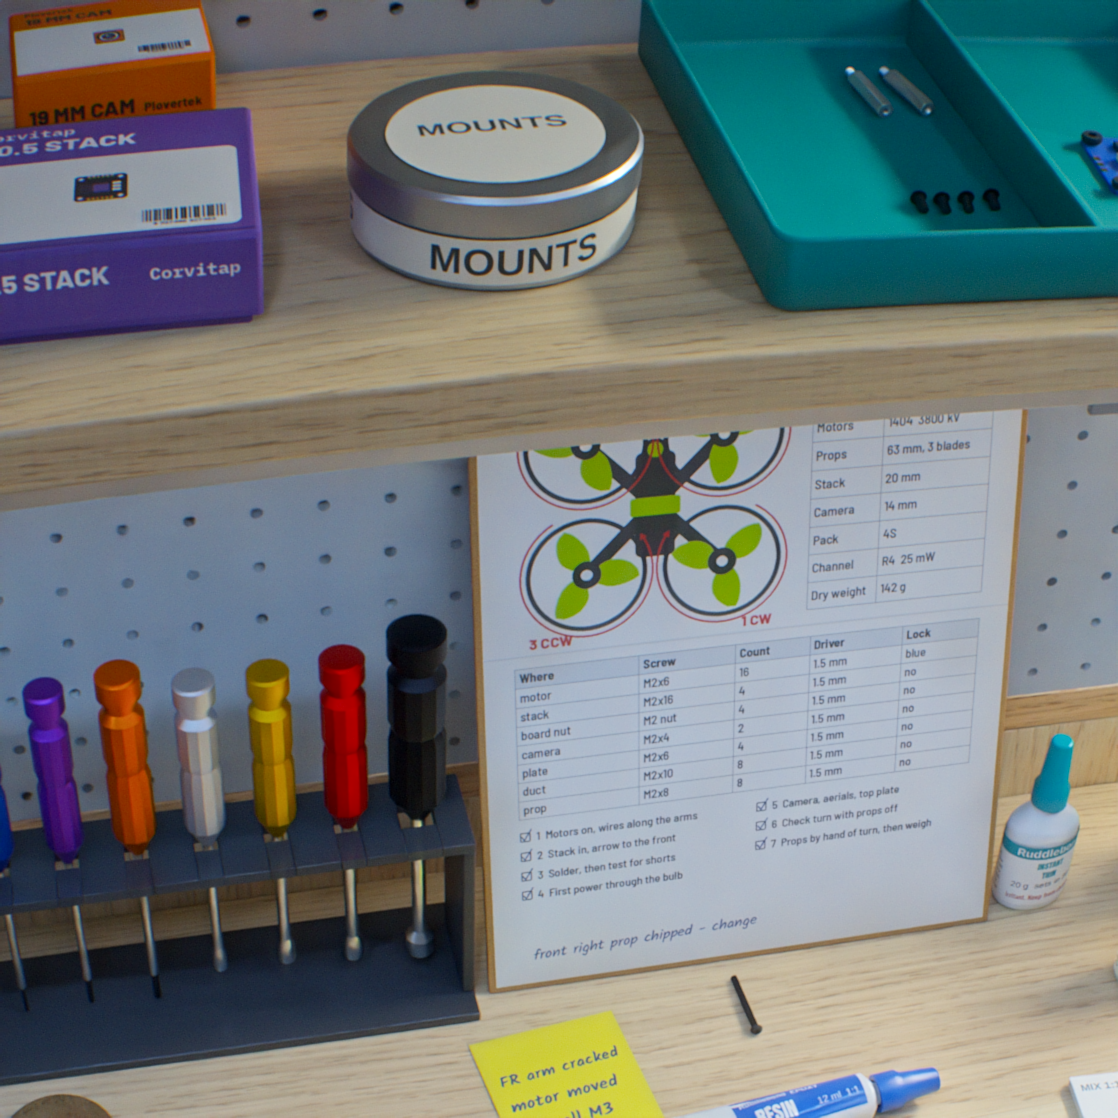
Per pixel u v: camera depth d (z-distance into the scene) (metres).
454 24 0.722
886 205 0.665
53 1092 0.880
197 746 0.822
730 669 0.897
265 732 0.827
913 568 0.898
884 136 0.698
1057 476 0.933
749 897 0.953
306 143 0.673
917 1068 0.934
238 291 0.586
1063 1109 0.924
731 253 0.642
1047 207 0.658
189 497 0.823
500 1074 0.910
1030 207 0.670
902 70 0.736
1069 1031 0.955
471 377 0.586
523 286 0.616
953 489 0.886
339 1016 0.918
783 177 0.672
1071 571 0.972
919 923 0.985
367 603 0.880
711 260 0.638
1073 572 0.973
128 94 0.629
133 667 0.800
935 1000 0.961
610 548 0.857
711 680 0.897
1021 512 0.941
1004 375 0.631
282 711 0.826
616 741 0.898
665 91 0.698
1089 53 0.763
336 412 0.580
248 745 0.912
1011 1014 0.959
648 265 0.633
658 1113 0.904
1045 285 0.633
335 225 0.637
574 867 0.921
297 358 0.586
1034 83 0.739
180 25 0.642
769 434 0.852
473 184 0.601
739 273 0.634
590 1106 0.903
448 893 0.935
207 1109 0.883
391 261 0.616
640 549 0.861
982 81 0.692
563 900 0.928
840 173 0.677
